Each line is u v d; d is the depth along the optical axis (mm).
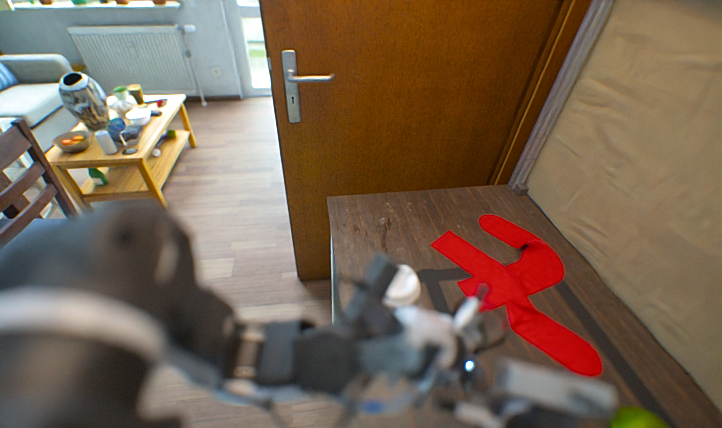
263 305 1521
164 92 3084
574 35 954
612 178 685
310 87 963
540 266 749
